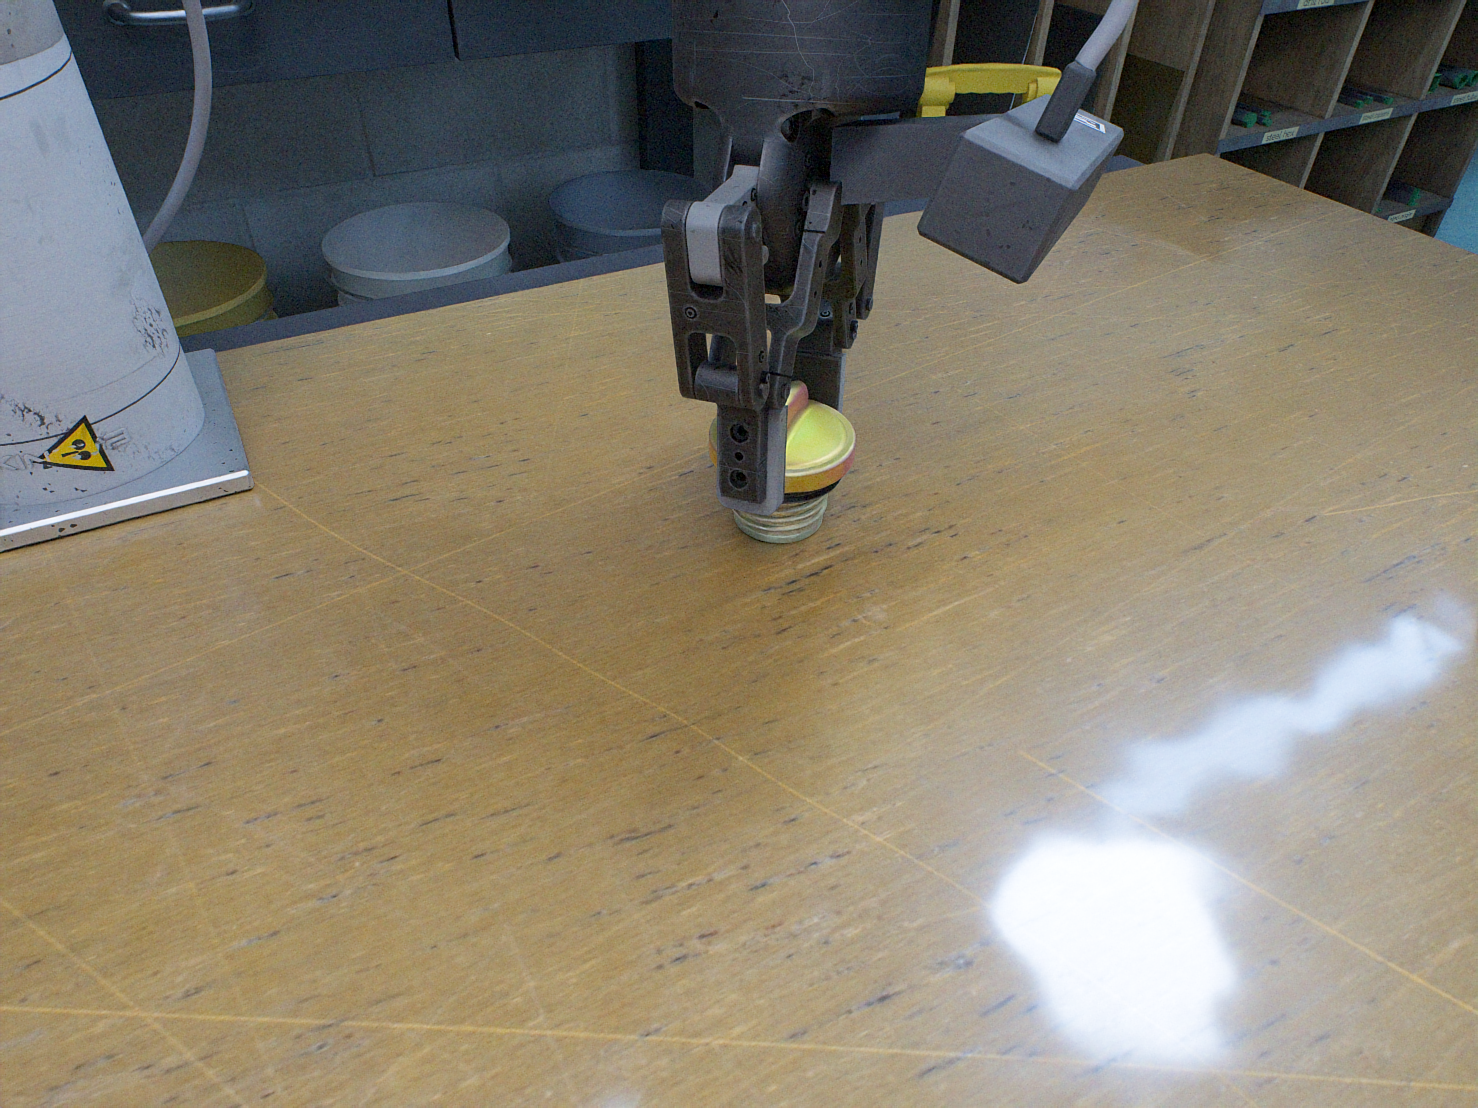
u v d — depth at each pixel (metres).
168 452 0.382
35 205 0.313
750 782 0.282
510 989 0.235
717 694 0.308
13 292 0.319
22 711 0.298
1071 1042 0.228
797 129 0.279
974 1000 0.235
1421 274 0.559
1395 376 0.469
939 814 0.275
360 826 0.269
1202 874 0.262
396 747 0.290
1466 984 0.240
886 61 0.270
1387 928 0.251
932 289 0.534
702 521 0.375
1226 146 1.925
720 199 0.268
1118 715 0.304
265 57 0.885
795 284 0.298
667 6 1.027
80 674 0.310
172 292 1.315
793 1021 0.230
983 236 0.238
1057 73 1.320
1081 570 0.356
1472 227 2.602
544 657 0.319
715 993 0.235
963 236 0.240
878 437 0.421
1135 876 0.261
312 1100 0.215
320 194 1.569
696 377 0.293
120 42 0.830
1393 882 0.261
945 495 0.390
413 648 0.321
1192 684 0.314
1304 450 0.419
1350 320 0.514
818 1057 0.224
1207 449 0.418
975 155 0.231
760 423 0.311
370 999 0.233
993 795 0.280
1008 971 0.240
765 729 0.297
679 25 0.280
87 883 0.255
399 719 0.298
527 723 0.298
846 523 0.375
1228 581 0.353
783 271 0.300
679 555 0.359
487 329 0.491
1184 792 0.282
